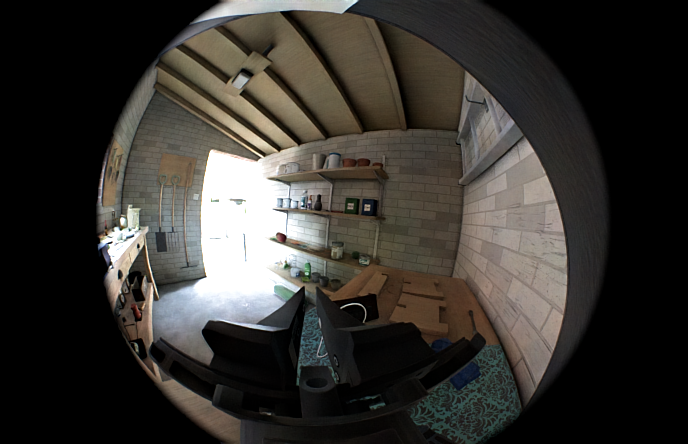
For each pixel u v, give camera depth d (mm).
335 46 496
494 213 468
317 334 311
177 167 893
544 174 143
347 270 1433
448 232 1047
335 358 53
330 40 444
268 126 1409
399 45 429
